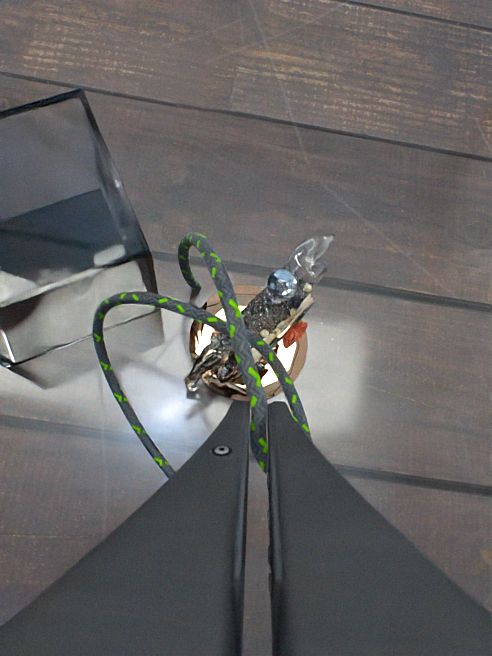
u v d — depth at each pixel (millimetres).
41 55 302
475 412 277
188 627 68
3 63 299
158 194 289
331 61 322
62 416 255
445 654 64
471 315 290
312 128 309
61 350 263
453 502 265
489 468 271
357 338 280
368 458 266
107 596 73
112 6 315
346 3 334
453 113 322
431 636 67
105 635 67
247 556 249
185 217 287
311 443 120
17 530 241
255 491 256
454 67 330
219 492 100
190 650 65
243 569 89
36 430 253
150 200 287
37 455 250
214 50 315
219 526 90
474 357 285
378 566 80
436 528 261
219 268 147
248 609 243
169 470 250
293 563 81
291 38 323
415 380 278
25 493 245
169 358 268
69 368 261
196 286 264
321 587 75
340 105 315
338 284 287
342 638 66
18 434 251
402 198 304
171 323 272
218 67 313
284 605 74
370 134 312
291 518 92
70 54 304
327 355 276
